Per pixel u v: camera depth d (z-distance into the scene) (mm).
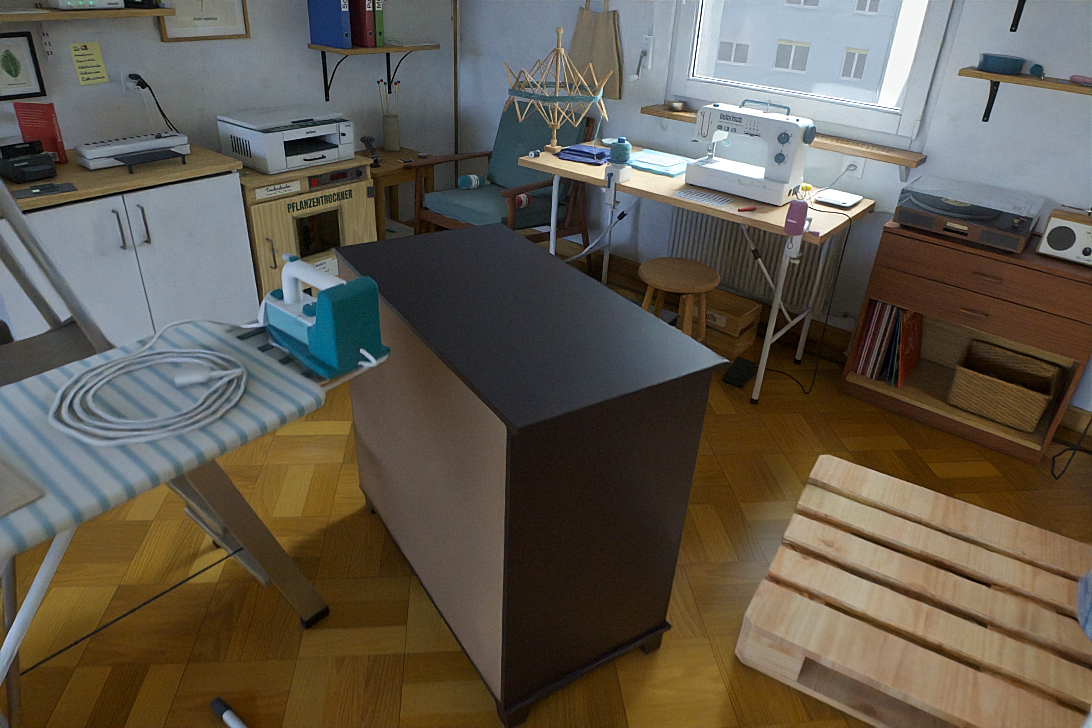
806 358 3148
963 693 1521
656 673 1697
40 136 2453
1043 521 2257
